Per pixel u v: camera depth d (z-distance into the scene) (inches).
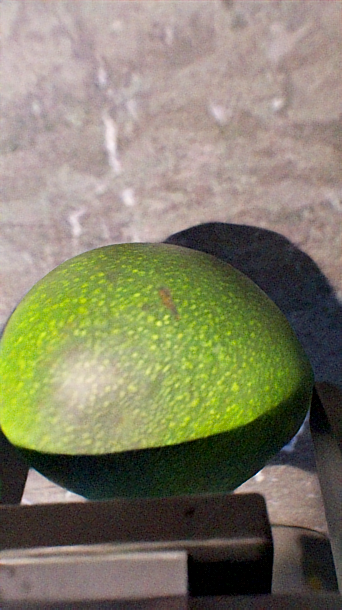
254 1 5.13
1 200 6.38
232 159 6.13
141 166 6.16
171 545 2.49
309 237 6.82
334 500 4.29
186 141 5.98
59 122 5.81
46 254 6.88
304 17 5.23
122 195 6.38
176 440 3.35
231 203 6.48
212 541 2.47
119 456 3.34
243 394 3.52
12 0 5.07
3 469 4.36
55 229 6.65
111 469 3.38
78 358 3.22
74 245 6.80
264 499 2.66
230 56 5.44
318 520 11.20
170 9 5.15
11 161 6.08
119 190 6.34
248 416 3.58
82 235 6.71
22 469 4.81
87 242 6.78
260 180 6.30
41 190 6.31
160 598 2.36
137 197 6.40
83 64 5.45
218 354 3.41
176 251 4.01
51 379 3.26
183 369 3.28
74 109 5.73
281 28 5.28
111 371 3.20
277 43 5.37
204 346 3.36
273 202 6.49
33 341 3.39
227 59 5.45
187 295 3.49
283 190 6.39
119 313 3.29
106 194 6.37
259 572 2.66
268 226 6.70
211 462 3.56
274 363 3.80
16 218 6.54
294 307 7.54
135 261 3.66
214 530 2.51
